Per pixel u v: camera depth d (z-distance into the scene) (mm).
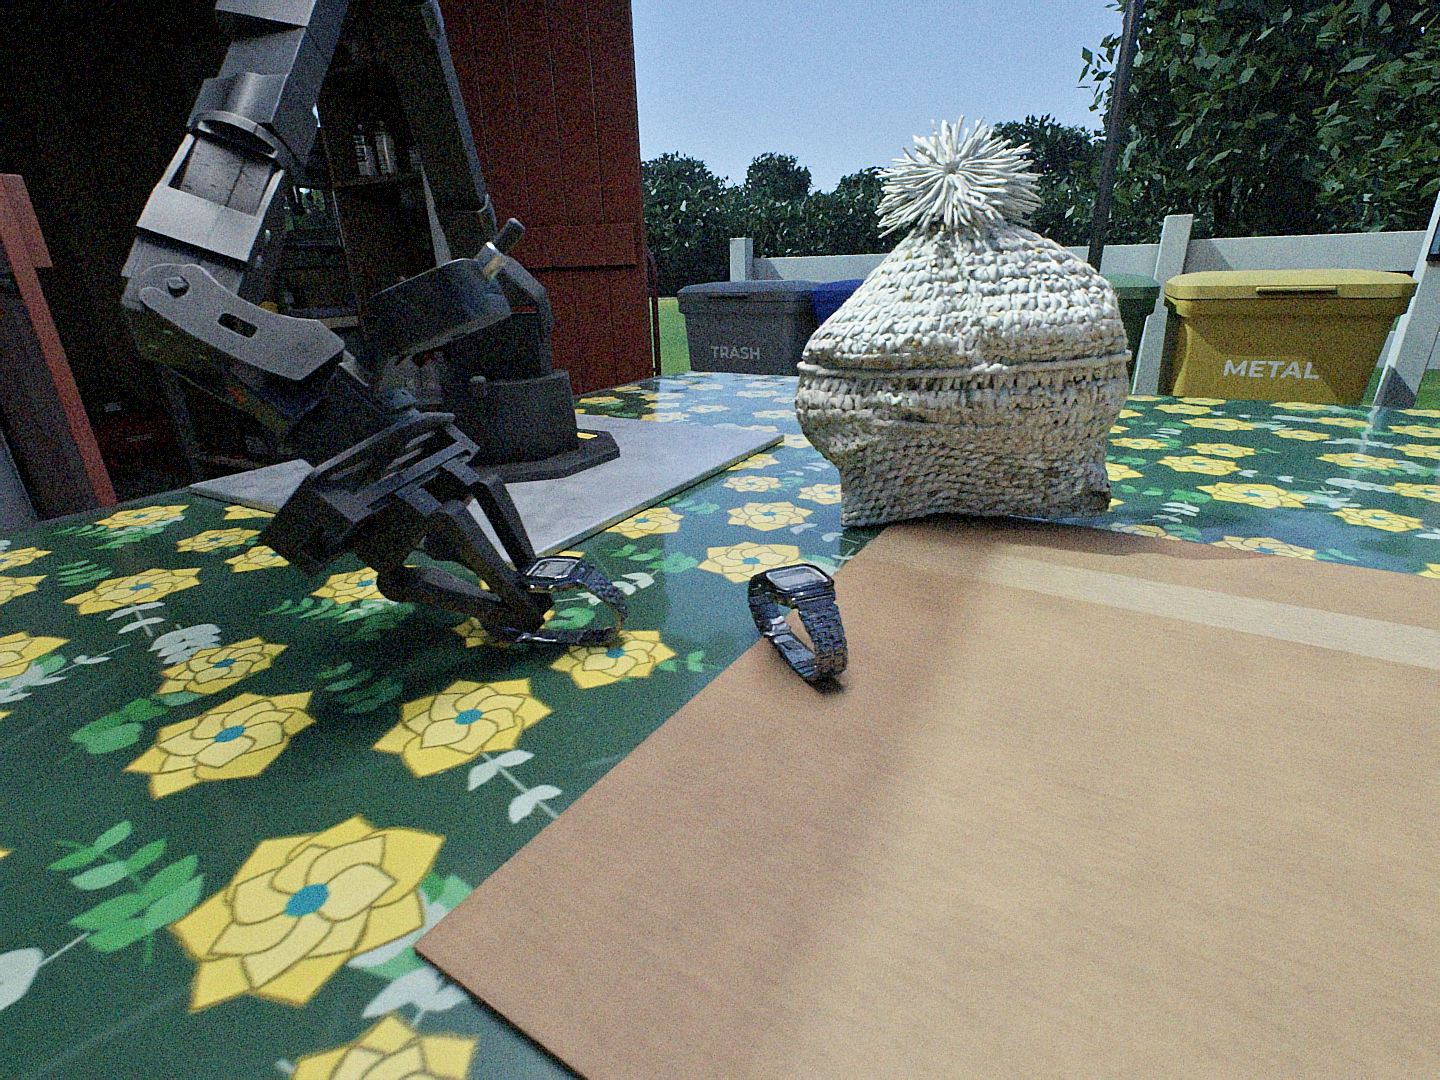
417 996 186
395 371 327
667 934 198
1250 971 183
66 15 3646
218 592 435
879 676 321
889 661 333
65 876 227
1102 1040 168
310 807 255
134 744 292
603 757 277
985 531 492
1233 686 306
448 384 639
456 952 194
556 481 622
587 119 1900
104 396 3967
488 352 659
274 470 684
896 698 304
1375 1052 164
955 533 490
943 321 429
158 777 272
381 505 300
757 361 2862
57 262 3895
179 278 298
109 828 247
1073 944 192
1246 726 280
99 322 4096
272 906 214
